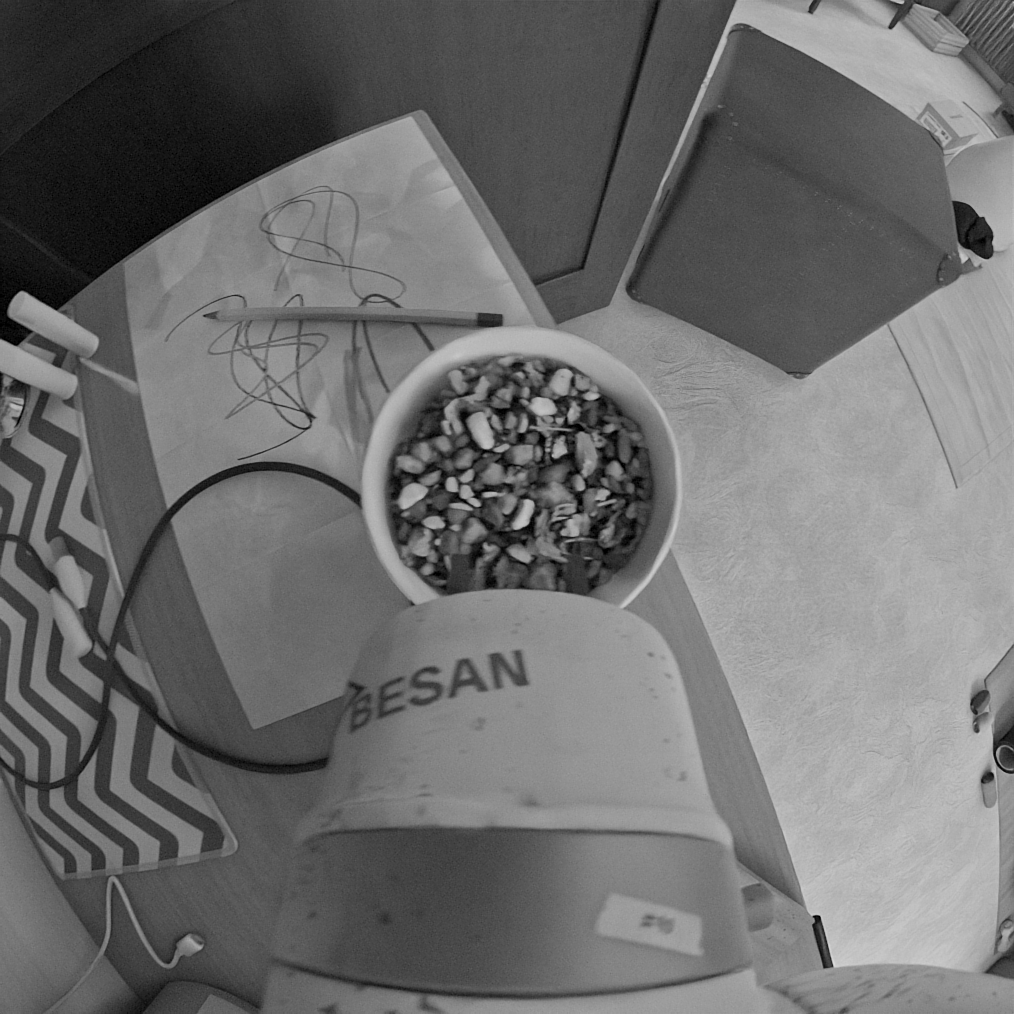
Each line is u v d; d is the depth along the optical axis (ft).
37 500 0.713
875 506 3.644
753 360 3.762
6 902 0.453
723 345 3.769
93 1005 0.455
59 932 0.529
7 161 0.670
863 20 4.801
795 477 3.654
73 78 0.597
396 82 1.207
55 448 0.726
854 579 3.567
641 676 0.287
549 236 2.530
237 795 0.674
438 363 0.576
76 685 0.674
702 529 3.589
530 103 1.509
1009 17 3.113
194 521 0.725
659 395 3.702
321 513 0.732
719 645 3.489
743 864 0.675
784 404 3.724
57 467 0.721
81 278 1.216
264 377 0.755
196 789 0.663
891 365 3.813
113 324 0.767
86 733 0.663
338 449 0.744
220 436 0.742
